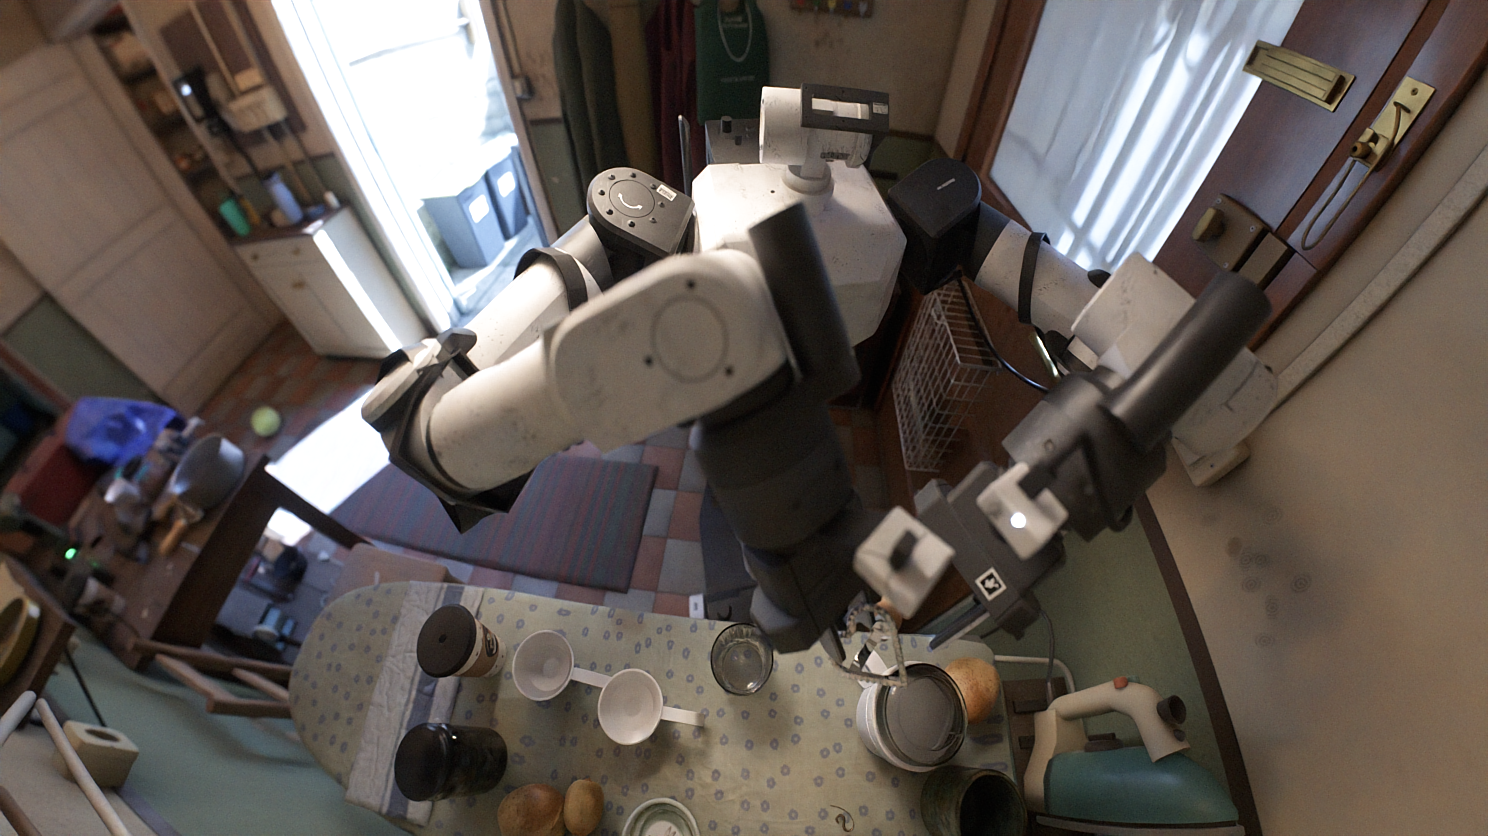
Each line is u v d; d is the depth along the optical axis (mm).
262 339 2093
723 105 1159
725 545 1335
